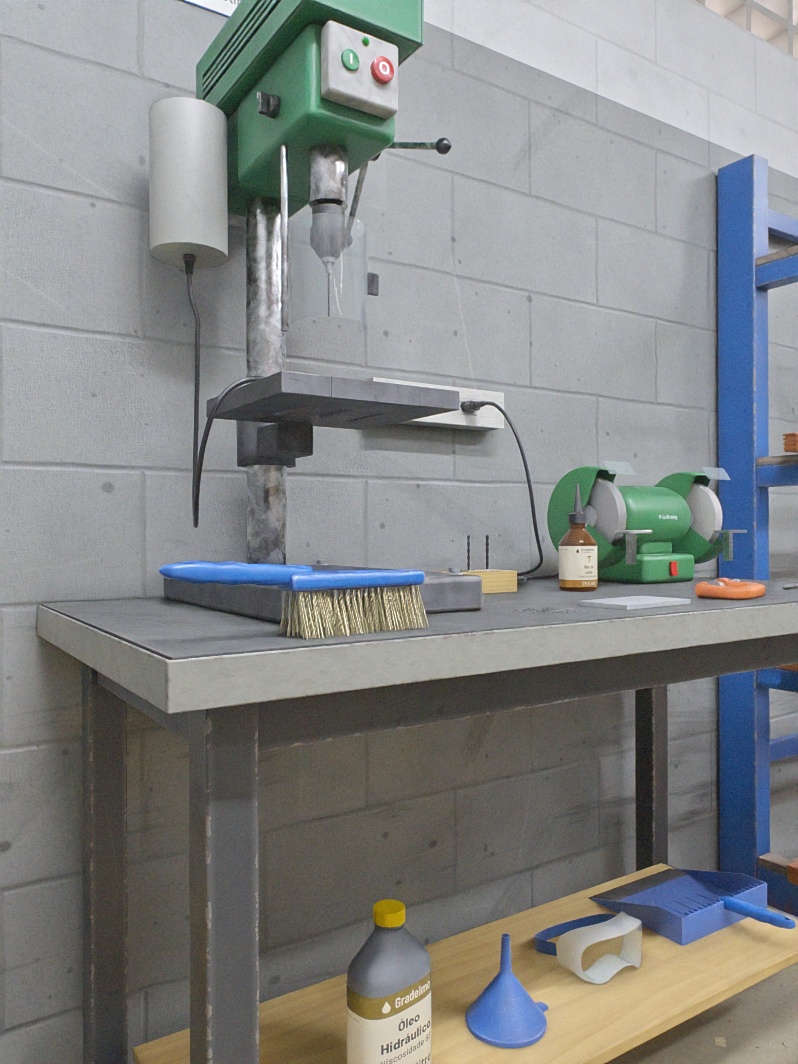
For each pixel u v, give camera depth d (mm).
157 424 1249
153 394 1246
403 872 1500
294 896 1377
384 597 815
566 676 965
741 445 1948
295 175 1128
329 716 789
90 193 1195
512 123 1650
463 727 1578
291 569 754
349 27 989
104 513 1206
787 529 2189
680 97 1944
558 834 1718
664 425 1909
